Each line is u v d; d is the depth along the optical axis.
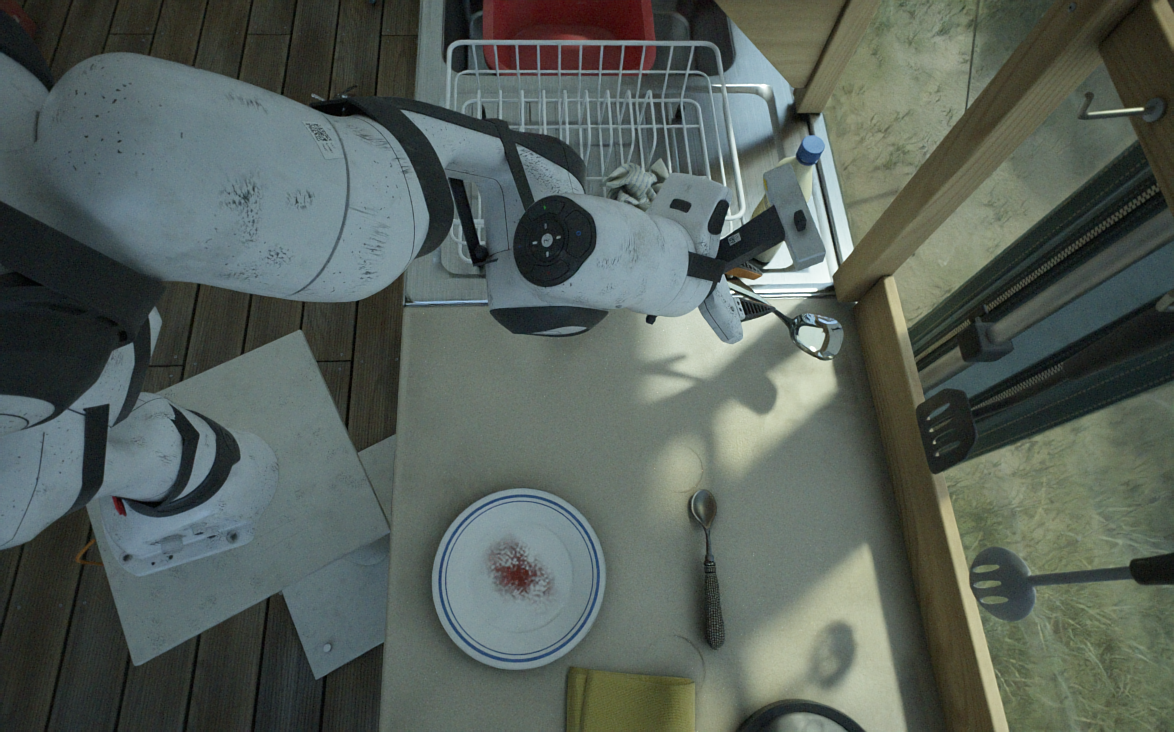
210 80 0.294
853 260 0.830
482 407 0.814
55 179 0.269
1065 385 0.633
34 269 0.261
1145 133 0.449
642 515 0.775
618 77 1.021
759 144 0.995
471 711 0.691
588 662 0.714
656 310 0.562
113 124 0.261
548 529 0.759
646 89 1.019
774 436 0.820
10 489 0.498
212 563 0.827
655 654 0.720
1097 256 0.542
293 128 0.316
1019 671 1.978
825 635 0.737
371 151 0.361
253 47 2.108
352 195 0.340
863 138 2.730
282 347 0.938
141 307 0.305
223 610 0.807
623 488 0.786
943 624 0.704
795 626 0.738
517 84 1.005
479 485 0.779
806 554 0.768
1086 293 0.570
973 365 0.761
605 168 0.908
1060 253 0.627
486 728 0.686
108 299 0.285
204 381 0.914
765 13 0.838
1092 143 2.730
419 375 0.826
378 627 1.485
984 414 0.584
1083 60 0.500
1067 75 0.513
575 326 0.549
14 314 0.260
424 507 0.766
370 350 1.745
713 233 0.562
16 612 1.470
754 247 0.570
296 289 0.353
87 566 1.513
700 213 0.557
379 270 0.375
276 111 0.313
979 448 0.759
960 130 0.612
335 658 1.457
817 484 0.800
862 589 0.757
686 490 0.789
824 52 0.896
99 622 1.471
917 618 0.748
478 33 1.257
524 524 0.760
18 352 0.262
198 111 0.279
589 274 0.469
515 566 0.742
